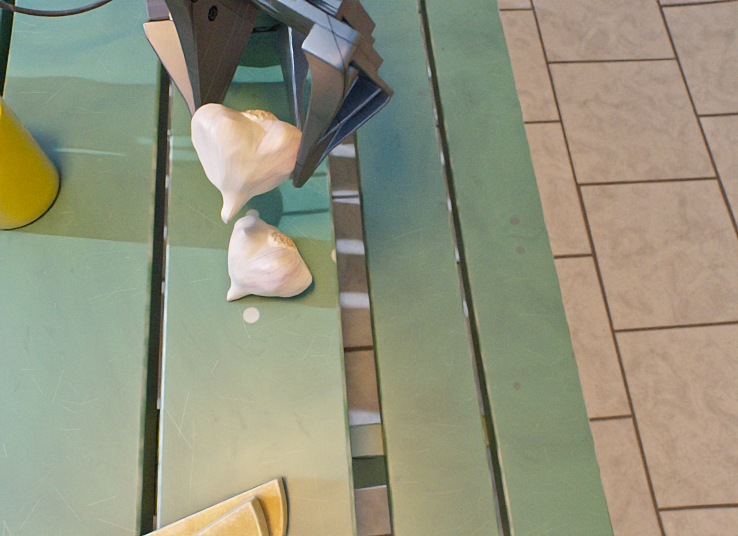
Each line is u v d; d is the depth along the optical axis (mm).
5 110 375
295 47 376
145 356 412
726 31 1509
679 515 1073
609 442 1115
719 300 1234
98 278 430
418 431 684
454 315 739
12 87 486
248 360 414
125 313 421
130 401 399
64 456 384
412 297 744
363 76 292
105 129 476
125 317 420
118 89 491
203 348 415
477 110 855
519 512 658
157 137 479
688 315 1218
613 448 1111
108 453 386
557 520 657
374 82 288
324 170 474
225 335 420
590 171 1333
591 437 693
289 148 319
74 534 368
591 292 1226
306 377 412
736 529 1072
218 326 422
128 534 369
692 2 1543
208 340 418
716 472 1105
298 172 325
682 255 1269
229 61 336
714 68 1464
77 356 408
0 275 427
